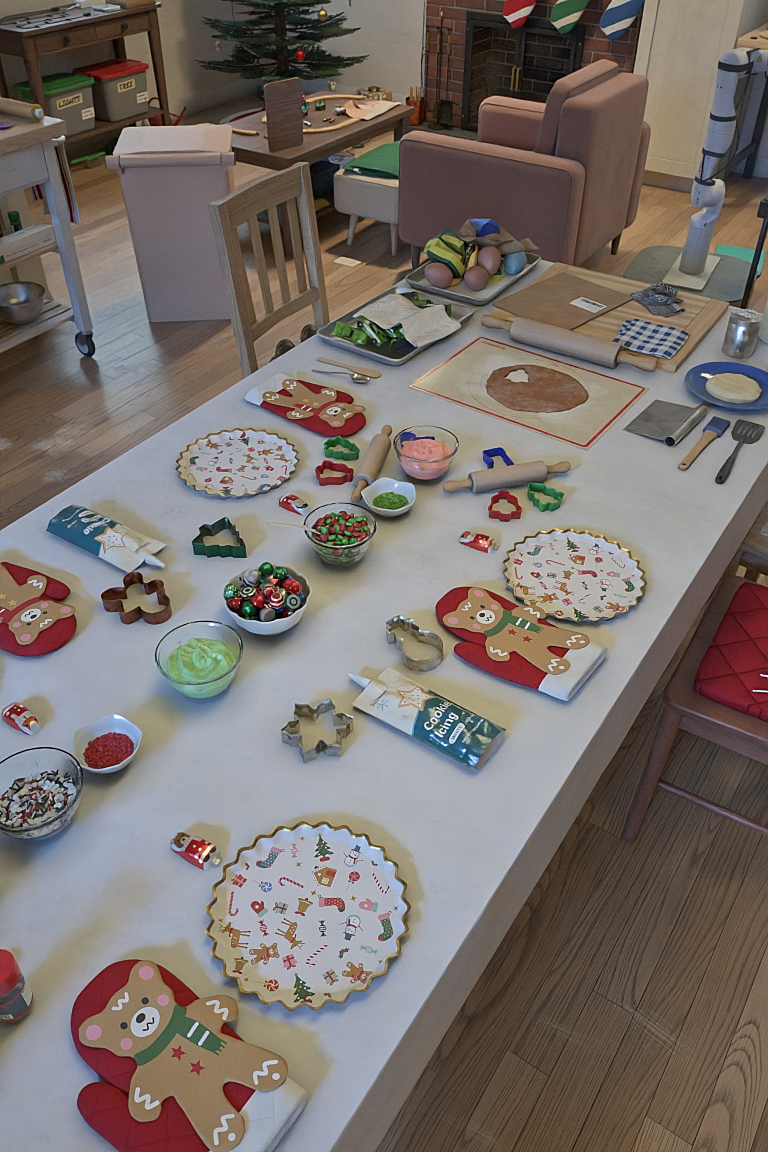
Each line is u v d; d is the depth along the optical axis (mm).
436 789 1166
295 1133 869
